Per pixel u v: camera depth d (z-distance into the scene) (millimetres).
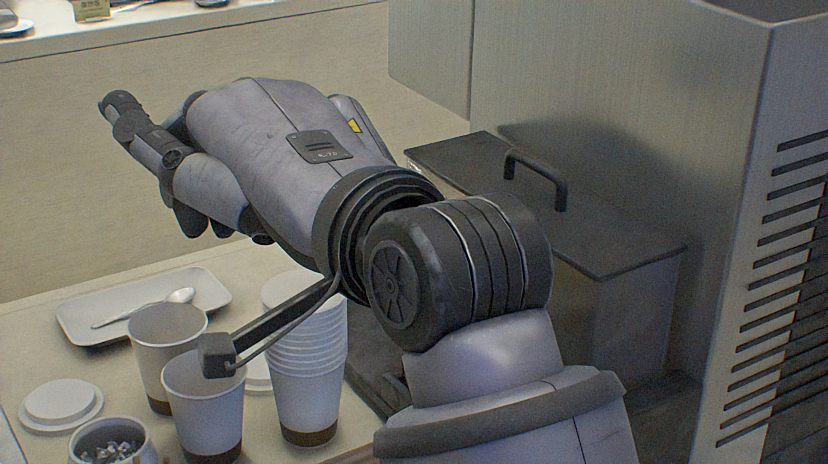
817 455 1004
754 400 893
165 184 738
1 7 2572
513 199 592
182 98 2692
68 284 2743
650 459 843
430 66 1071
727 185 764
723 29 731
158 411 1103
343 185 636
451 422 525
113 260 2785
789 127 752
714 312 809
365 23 2894
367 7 2875
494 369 546
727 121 749
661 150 814
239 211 696
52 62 2471
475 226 564
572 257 784
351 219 621
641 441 824
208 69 2697
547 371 559
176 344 1046
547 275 578
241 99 735
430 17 1047
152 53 2596
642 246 801
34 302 1303
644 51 802
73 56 2492
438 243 547
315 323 976
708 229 792
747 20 711
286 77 2832
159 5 2666
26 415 1092
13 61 2424
